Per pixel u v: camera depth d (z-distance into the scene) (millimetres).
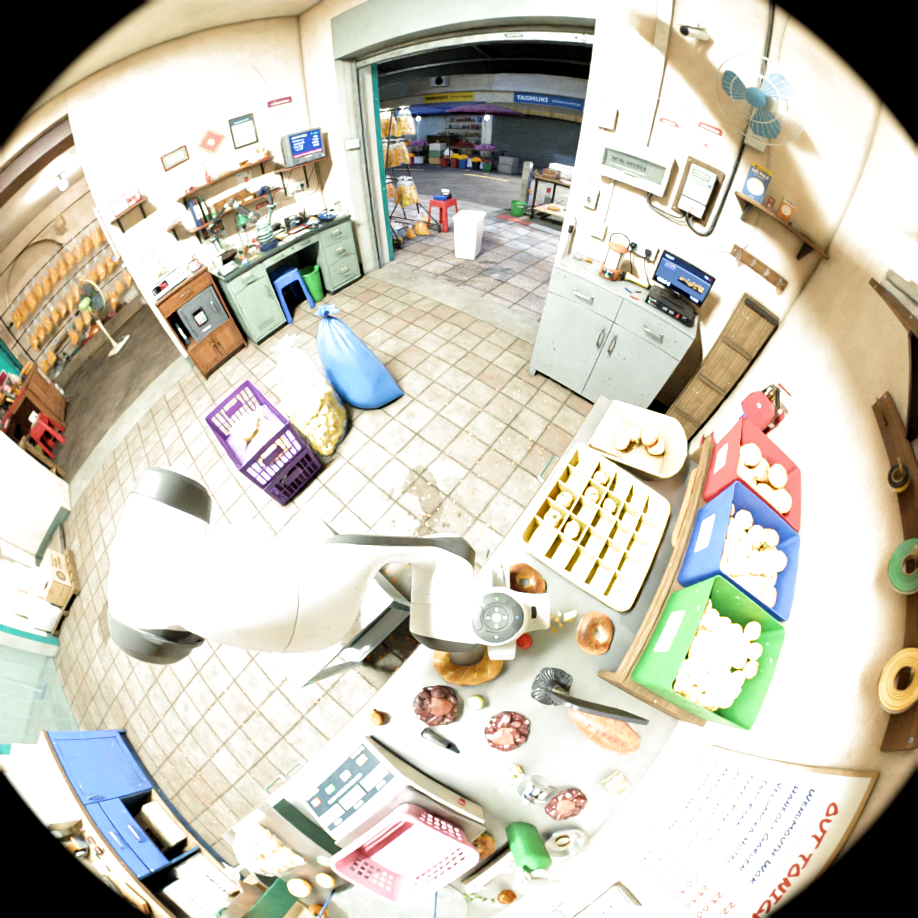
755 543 496
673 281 1159
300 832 272
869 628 139
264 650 209
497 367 2164
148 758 623
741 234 811
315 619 237
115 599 150
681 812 218
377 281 2814
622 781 386
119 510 1490
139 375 2271
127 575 163
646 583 668
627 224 1200
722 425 986
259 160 1452
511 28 545
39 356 1692
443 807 340
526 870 207
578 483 808
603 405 953
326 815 319
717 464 665
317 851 246
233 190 1528
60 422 1809
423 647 603
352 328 2399
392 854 257
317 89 1175
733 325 1103
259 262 1834
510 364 2184
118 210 762
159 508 205
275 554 246
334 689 1142
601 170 999
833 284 472
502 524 1594
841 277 413
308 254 2389
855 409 357
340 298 2663
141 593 165
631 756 439
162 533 200
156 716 826
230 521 1540
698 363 1484
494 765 458
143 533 186
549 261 3160
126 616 149
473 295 2660
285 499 1614
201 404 2004
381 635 1170
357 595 290
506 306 2579
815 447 513
